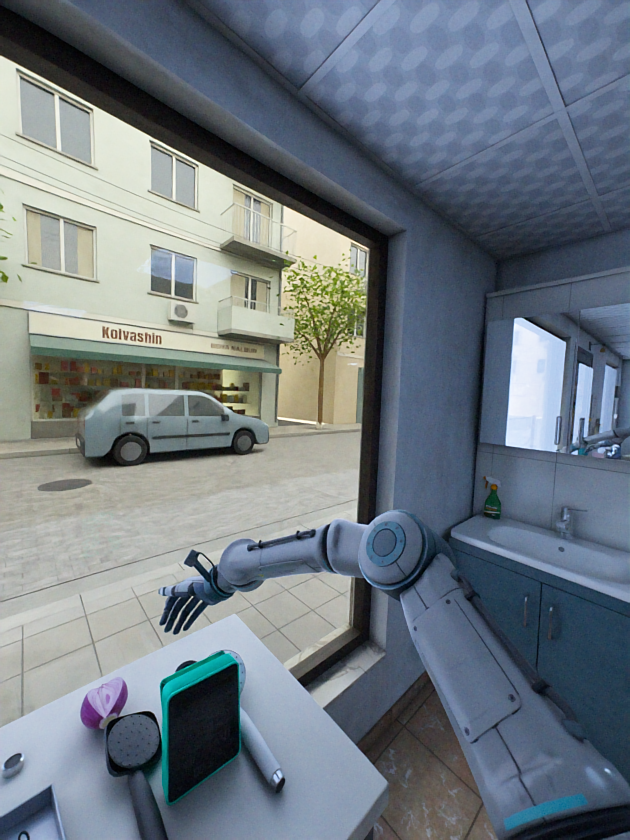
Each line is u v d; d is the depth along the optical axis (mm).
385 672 1485
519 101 953
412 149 1134
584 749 216
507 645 270
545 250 1838
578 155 1148
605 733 1231
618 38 791
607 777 203
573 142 1093
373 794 511
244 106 848
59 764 540
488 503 1838
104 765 539
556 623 1325
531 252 1880
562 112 984
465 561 1587
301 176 1050
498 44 808
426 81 898
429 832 1174
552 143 1100
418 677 1697
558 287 1666
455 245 1645
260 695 660
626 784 207
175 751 494
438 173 1248
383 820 1199
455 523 1868
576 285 1614
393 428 1426
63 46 680
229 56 814
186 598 686
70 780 519
